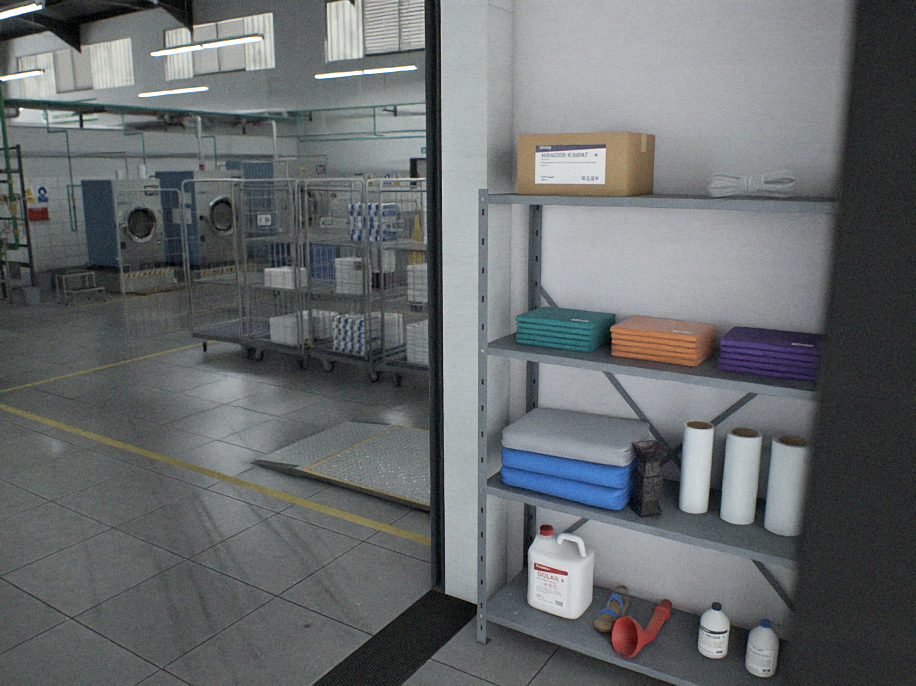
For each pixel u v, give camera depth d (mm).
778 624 2722
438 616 3122
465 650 2894
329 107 16775
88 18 20672
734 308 2600
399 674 2754
